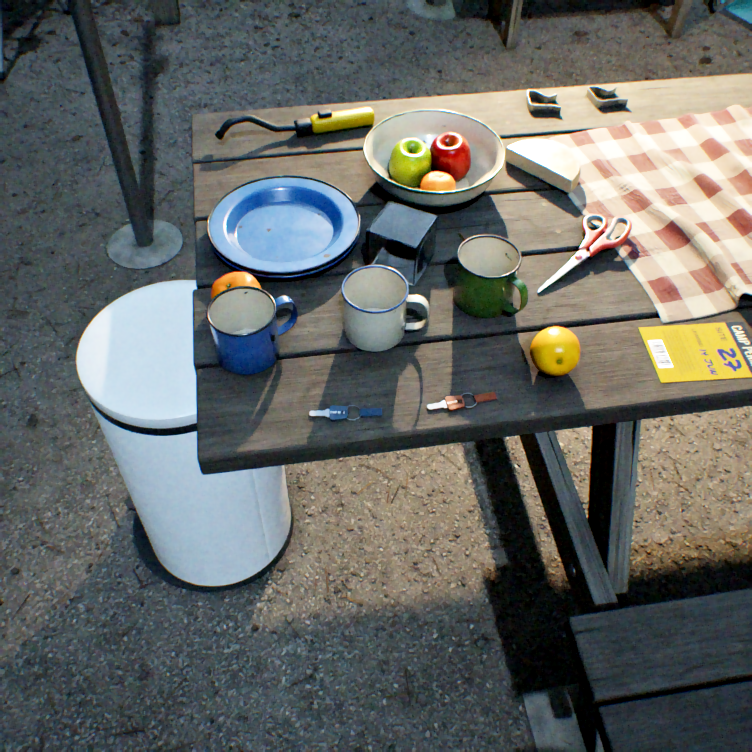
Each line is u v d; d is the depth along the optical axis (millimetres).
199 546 1485
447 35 3170
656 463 1852
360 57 3045
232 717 1468
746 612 1158
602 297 1138
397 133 1323
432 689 1507
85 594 1618
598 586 1221
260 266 1124
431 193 1177
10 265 2252
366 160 1225
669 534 1731
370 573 1659
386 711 1480
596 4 3369
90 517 1733
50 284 2205
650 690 1084
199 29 3166
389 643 1563
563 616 1606
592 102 1472
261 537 1558
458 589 1639
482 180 1278
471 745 1444
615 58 3074
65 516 1734
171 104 2808
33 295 2175
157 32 3144
